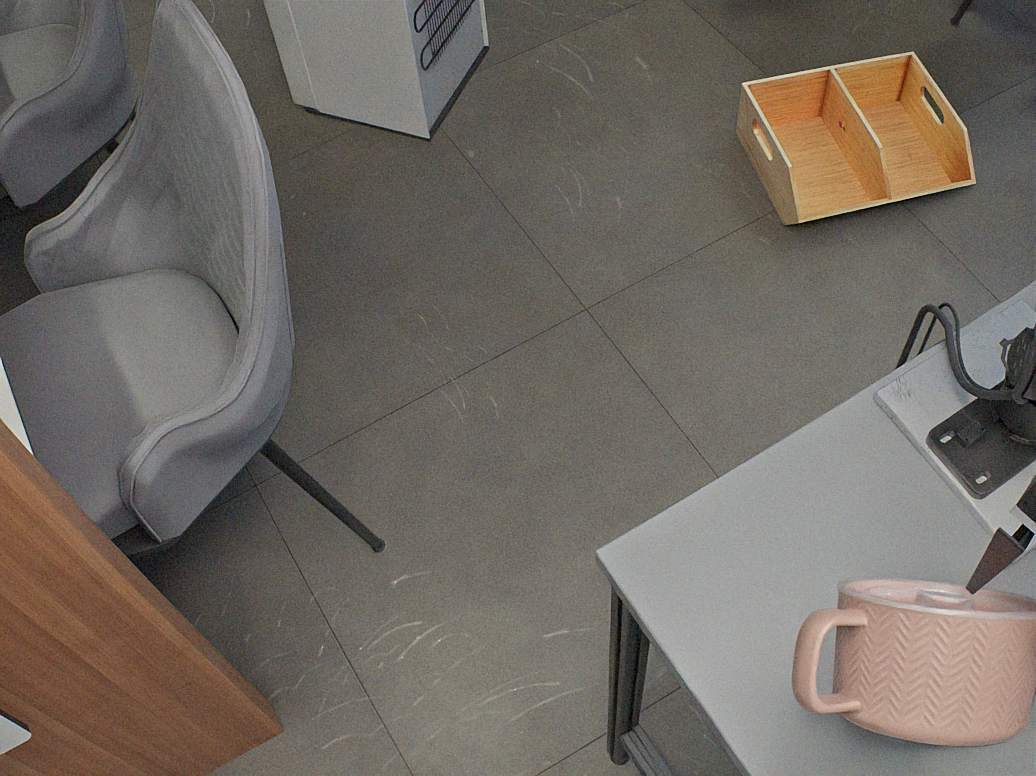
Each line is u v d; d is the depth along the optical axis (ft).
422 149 7.170
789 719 2.682
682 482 5.795
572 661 5.320
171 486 4.178
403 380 6.231
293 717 5.239
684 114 7.207
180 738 4.613
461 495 5.832
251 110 3.463
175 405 4.432
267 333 3.877
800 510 2.984
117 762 4.461
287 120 7.407
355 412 6.139
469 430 6.037
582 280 6.526
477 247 6.704
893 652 1.946
